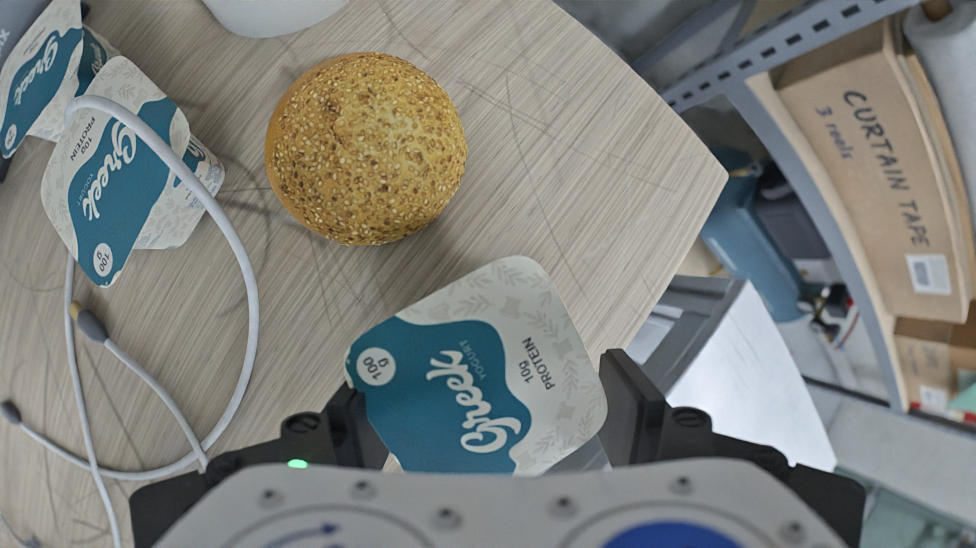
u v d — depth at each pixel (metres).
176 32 0.124
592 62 0.159
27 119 0.068
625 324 0.166
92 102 0.067
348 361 0.096
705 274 1.043
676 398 0.242
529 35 0.154
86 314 0.115
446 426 0.100
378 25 0.142
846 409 1.348
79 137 0.077
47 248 0.114
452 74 0.149
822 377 1.332
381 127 0.110
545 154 0.157
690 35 0.702
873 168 0.300
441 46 0.148
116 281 0.125
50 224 0.114
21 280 0.110
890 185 0.290
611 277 0.164
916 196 0.260
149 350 0.129
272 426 0.141
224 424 0.133
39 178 0.111
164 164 0.083
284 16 0.122
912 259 0.317
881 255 0.373
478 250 0.153
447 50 0.148
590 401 0.108
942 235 0.248
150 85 0.080
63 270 0.117
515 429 0.104
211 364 0.136
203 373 0.135
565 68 0.157
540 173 0.157
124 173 0.081
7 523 0.090
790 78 0.334
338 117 0.108
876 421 1.135
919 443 0.840
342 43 0.140
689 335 0.270
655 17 0.763
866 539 0.859
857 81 0.245
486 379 0.102
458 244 0.152
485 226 0.154
